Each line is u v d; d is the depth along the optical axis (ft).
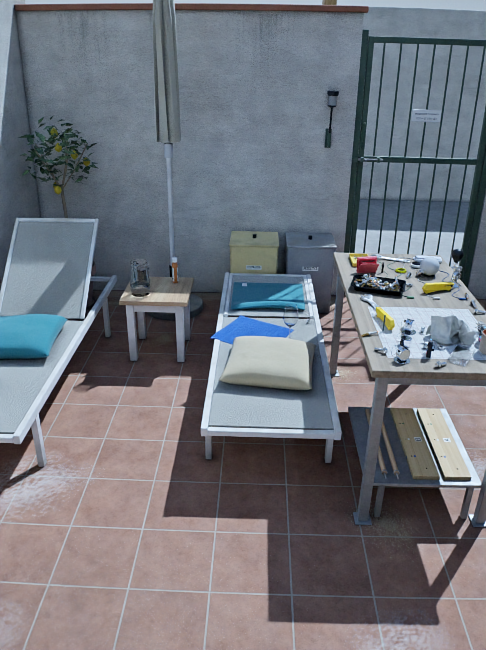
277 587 7.112
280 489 8.691
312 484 8.796
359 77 13.038
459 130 23.254
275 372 9.062
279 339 9.878
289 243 13.651
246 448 9.558
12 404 8.742
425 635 6.518
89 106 13.442
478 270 14.860
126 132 13.675
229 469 9.085
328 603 6.908
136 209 14.473
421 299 8.863
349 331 13.420
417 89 22.646
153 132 13.656
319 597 6.984
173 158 13.904
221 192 14.222
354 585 7.144
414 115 13.387
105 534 7.846
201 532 7.909
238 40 12.738
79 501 8.402
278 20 12.537
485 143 13.593
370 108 23.021
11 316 10.603
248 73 13.029
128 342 12.816
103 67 13.065
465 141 23.430
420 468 8.032
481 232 14.427
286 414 8.609
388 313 8.387
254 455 9.399
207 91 13.224
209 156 13.857
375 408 7.268
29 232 12.139
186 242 14.802
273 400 8.938
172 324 13.641
